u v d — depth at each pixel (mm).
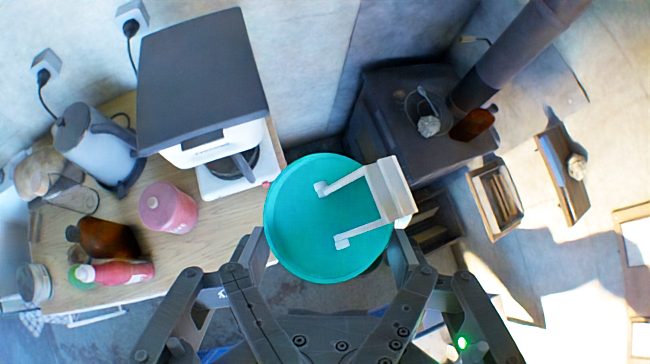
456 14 779
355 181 135
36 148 505
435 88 908
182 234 531
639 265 381
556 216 731
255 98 318
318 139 1567
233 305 83
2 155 428
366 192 132
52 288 403
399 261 129
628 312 402
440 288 106
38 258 422
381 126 916
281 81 909
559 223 721
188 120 298
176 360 67
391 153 910
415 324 77
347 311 92
